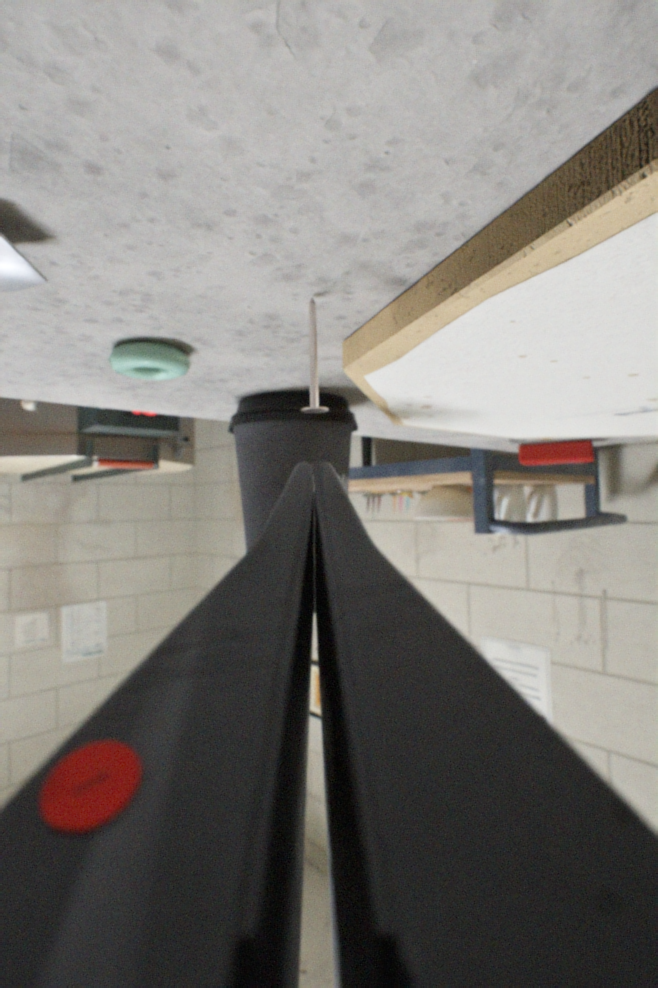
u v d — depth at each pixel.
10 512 2.371
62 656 2.480
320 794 2.146
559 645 1.421
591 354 0.222
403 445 1.847
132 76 0.093
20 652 2.367
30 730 2.374
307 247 0.157
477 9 0.082
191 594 2.957
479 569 1.611
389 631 0.051
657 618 1.246
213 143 0.111
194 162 0.117
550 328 0.188
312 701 2.179
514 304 0.164
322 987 1.629
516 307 0.167
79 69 0.092
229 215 0.139
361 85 0.097
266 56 0.090
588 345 0.209
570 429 0.458
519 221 0.133
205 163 0.118
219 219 0.141
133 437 1.510
